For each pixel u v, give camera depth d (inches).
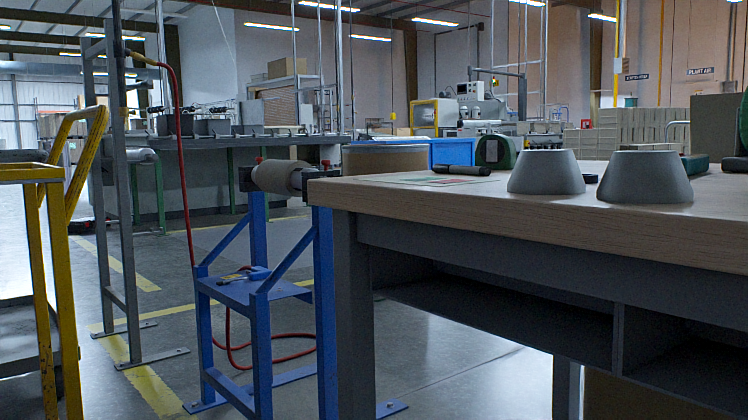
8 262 171.91
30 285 143.73
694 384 22.60
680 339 26.83
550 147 368.62
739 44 873.34
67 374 46.68
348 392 37.90
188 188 259.49
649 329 24.75
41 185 58.81
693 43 925.63
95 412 75.77
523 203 23.54
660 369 24.08
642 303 21.67
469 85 378.95
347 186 33.69
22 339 86.31
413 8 1118.16
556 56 1125.90
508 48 938.36
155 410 75.97
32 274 58.89
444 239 30.03
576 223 21.64
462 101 386.26
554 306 33.03
